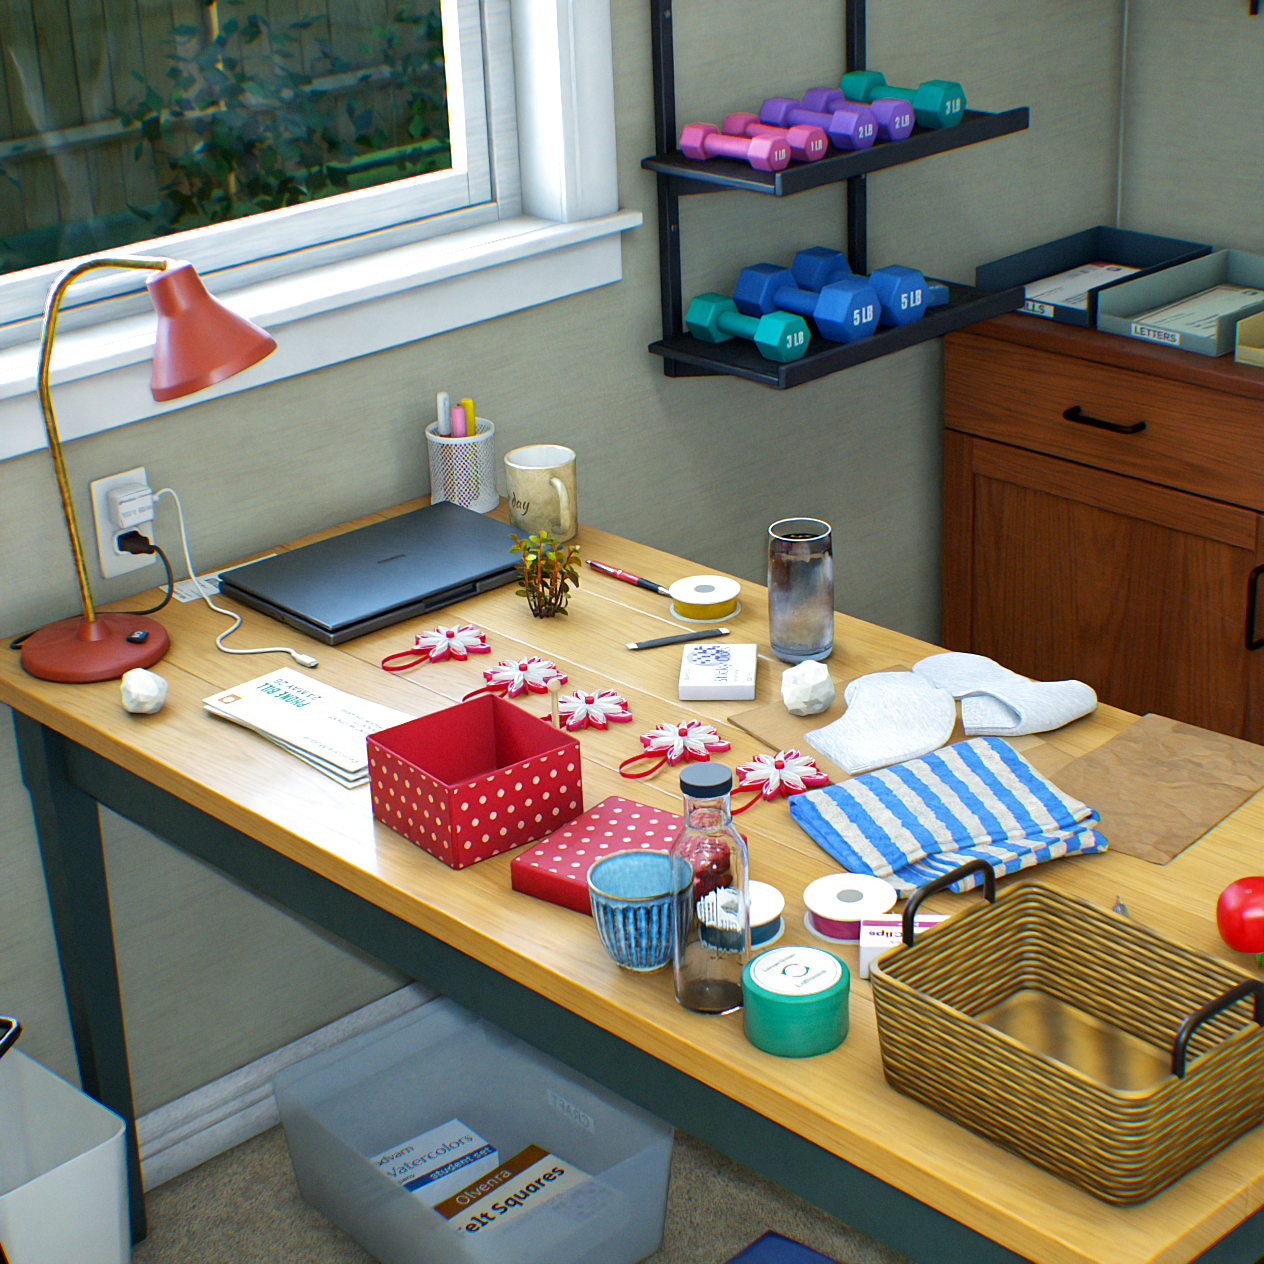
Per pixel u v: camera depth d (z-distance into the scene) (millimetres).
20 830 2770
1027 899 1908
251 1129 3109
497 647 2609
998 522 3657
